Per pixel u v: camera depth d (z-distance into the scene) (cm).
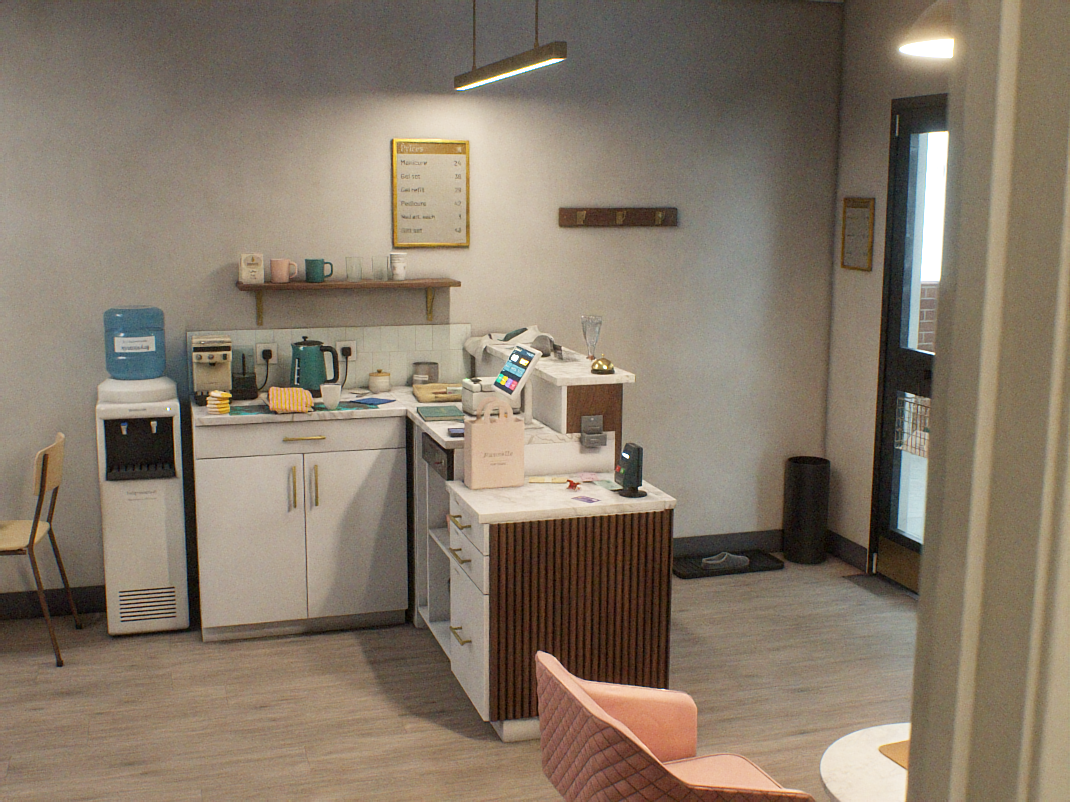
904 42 252.7
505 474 409.7
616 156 543.6
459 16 513.2
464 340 535.5
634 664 399.4
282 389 475.2
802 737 396.0
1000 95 65.7
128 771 369.3
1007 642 68.8
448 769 373.1
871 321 554.9
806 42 561.7
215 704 418.6
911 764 78.3
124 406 465.0
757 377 581.9
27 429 488.8
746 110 558.4
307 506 473.0
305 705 418.6
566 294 547.0
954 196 71.6
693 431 576.5
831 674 448.0
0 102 466.7
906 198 526.1
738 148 560.2
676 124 549.5
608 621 394.2
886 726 306.7
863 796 270.9
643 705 275.4
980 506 69.7
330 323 518.1
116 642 474.7
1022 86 65.5
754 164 563.8
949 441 71.2
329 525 476.8
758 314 576.7
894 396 541.5
